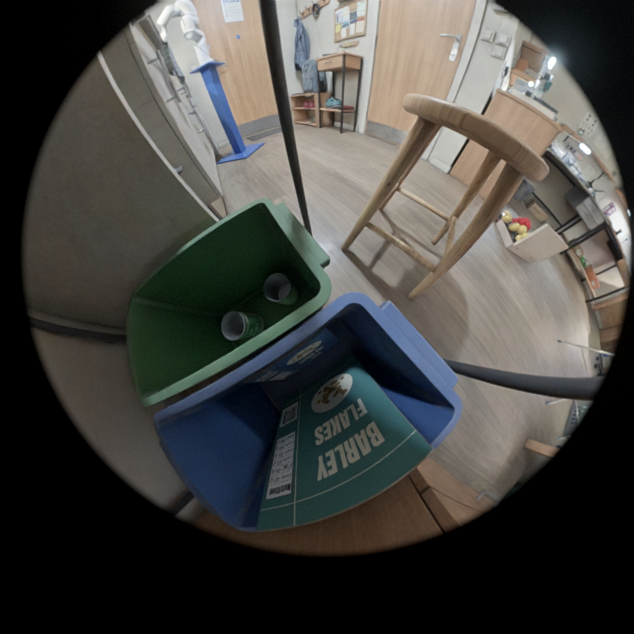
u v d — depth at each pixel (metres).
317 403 0.199
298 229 0.179
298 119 1.682
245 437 0.117
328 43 0.585
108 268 0.098
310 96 1.359
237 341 0.332
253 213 0.217
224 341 0.302
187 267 0.188
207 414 0.107
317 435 0.122
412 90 0.602
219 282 0.272
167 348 0.141
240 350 0.106
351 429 0.113
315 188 0.679
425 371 0.092
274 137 1.282
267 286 0.331
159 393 0.061
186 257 0.176
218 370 0.093
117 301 0.132
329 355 0.323
